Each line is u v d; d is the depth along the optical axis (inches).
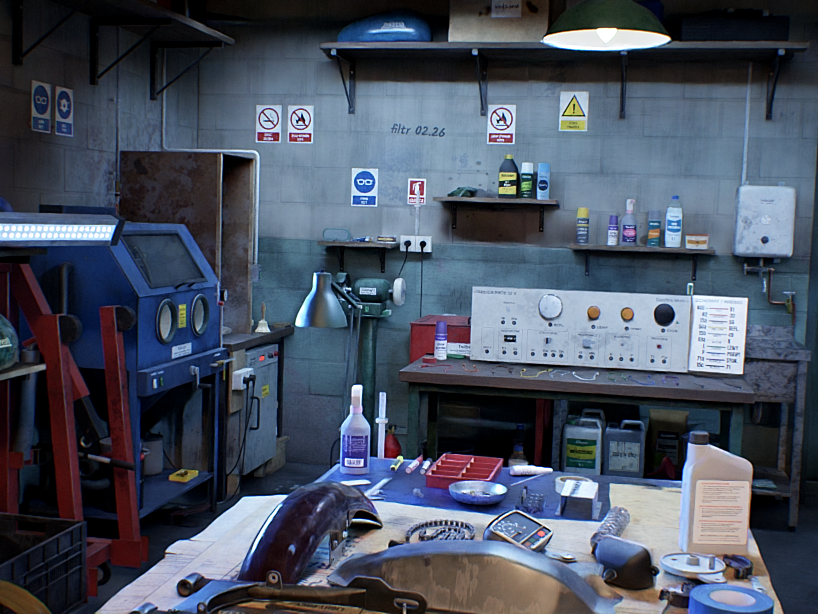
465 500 105.26
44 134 181.62
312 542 81.07
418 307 236.93
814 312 219.75
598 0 108.55
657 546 93.16
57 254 168.45
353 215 238.44
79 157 193.35
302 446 244.96
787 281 220.55
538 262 230.74
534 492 109.86
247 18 240.05
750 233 213.31
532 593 75.03
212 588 75.38
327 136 238.25
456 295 234.96
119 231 136.86
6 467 152.94
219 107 242.93
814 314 219.78
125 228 175.65
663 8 213.44
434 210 234.56
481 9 213.47
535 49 213.00
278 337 232.16
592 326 167.63
